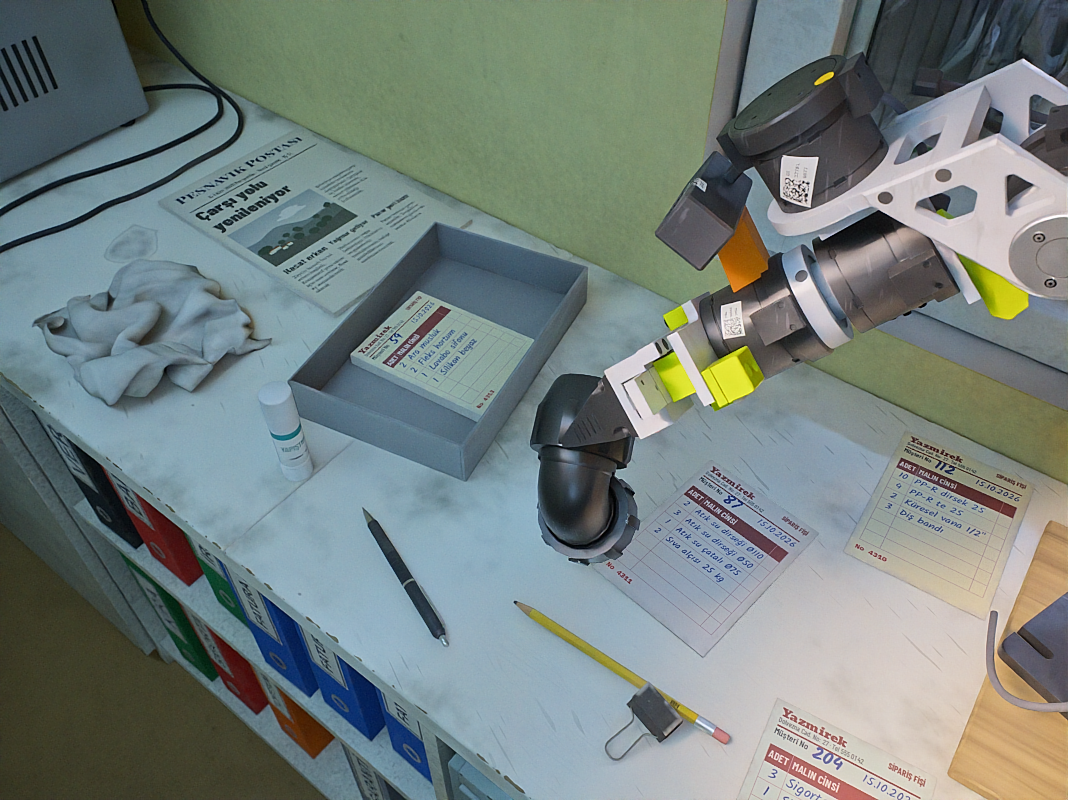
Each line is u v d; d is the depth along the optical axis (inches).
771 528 28.04
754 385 17.72
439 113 37.74
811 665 25.02
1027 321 28.55
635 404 17.23
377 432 29.74
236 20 42.88
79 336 32.97
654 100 30.54
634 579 26.83
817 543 27.71
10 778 56.23
